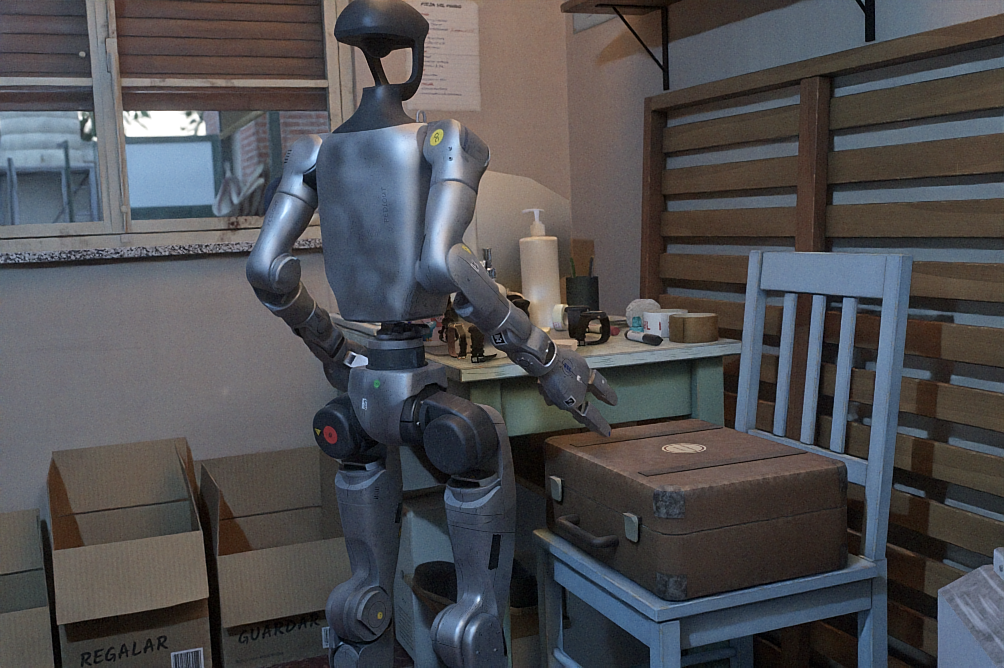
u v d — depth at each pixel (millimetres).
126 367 2582
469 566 1619
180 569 2265
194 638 2320
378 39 1573
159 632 2292
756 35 2150
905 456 1774
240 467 2660
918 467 1747
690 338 1973
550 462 1785
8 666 2138
